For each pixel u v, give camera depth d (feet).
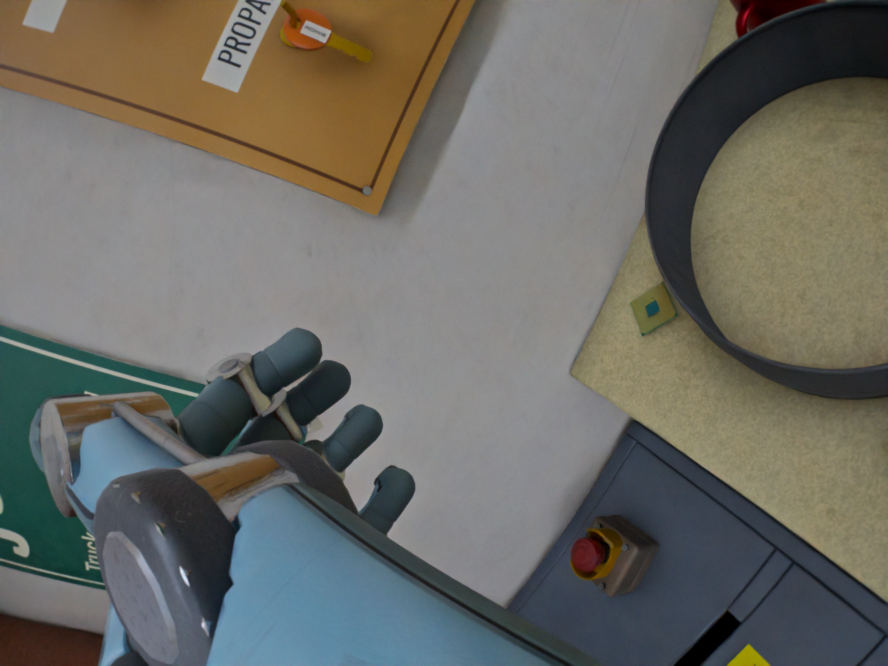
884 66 0.484
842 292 0.603
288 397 0.402
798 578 0.804
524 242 1.092
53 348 0.703
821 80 0.657
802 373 0.498
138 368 0.806
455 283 1.062
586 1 0.871
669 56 1.029
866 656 0.548
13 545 0.786
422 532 1.389
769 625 0.817
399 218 0.941
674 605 1.118
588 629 1.377
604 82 0.989
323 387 0.418
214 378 0.320
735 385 0.794
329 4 0.641
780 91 0.760
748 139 0.863
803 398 0.641
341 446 0.417
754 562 0.942
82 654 0.908
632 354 1.102
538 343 1.247
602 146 1.068
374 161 0.808
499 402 1.278
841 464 0.535
